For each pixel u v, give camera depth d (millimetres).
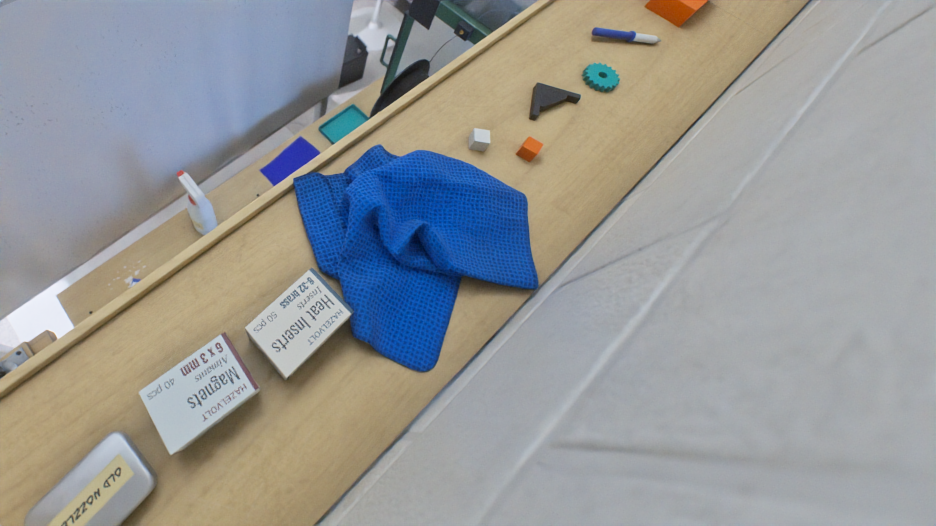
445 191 519
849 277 146
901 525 83
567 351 282
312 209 515
